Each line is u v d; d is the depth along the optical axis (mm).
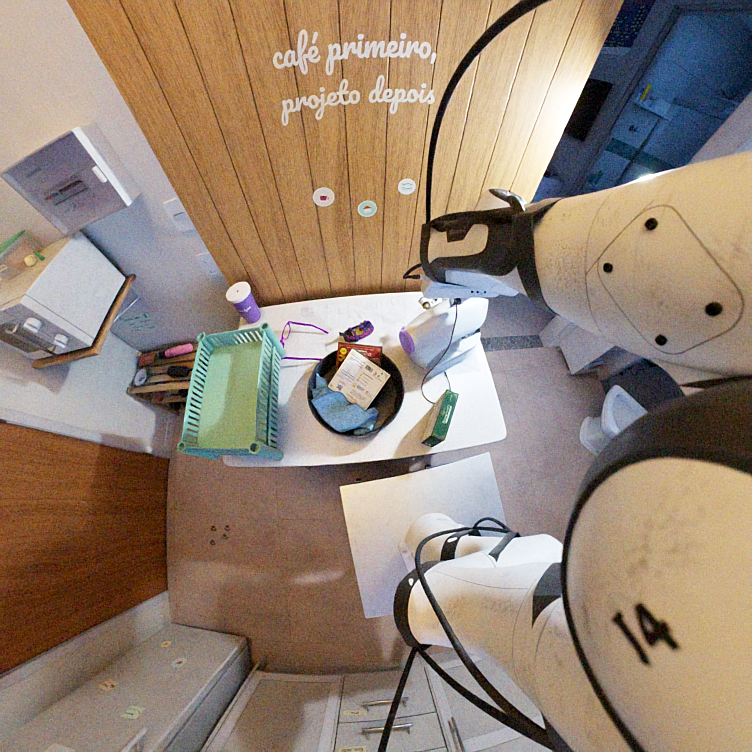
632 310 78
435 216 646
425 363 685
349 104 349
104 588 592
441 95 333
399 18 209
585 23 174
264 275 789
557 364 1638
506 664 97
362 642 887
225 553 1089
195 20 167
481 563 231
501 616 125
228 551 1097
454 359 770
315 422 707
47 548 441
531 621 98
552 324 1567
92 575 566
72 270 431
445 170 506
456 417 712
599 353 1243
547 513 1177
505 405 1504
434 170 508
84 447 711
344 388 683
